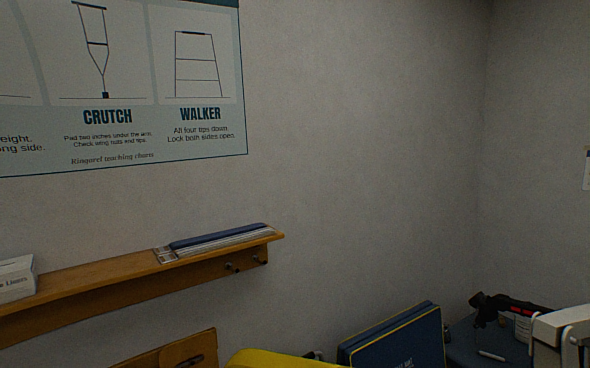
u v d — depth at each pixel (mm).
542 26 1800
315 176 1483
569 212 1808
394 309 1920
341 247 1630
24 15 911
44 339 1037
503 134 2018
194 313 1276
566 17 1733
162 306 1207
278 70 1311
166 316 1220
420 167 1855
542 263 1948
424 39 1721
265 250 1378
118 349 1148
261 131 1311
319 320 1624
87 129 1005
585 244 1784
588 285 1811
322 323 1637
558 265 1888
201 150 1196
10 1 900
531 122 1886
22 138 934
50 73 943
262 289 1423
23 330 993
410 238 1902
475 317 1718
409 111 1741
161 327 1216
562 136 1783
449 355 1809
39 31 924
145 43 1052
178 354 1196
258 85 1276
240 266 1328
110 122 1034
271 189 1373
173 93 1119
